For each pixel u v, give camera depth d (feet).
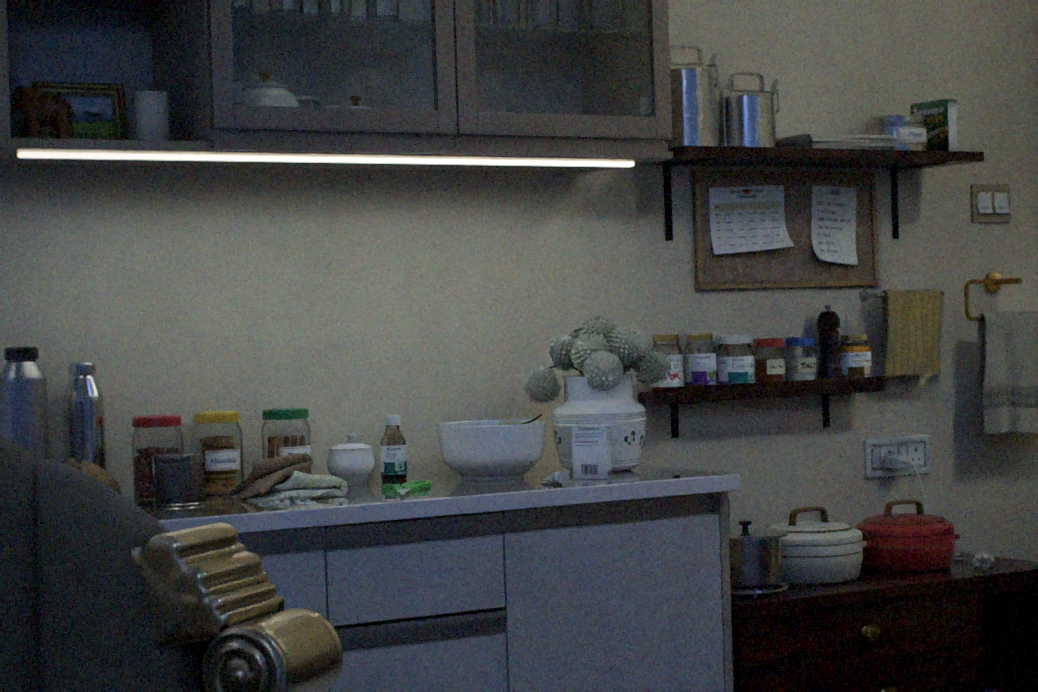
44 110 10.419
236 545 6.489
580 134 11.743
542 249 12.791
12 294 11.058
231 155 10.862
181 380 11.554
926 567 13.225
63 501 6.229
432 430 12.382
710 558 11.633
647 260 13.200
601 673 11.248
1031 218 14.952
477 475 11.688
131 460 11.400
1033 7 14.973
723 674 11.676
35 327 11.122
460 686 10.791
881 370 14.209
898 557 13.214
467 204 12.515
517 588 10.974
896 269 14.284
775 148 12.925
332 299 12.042
